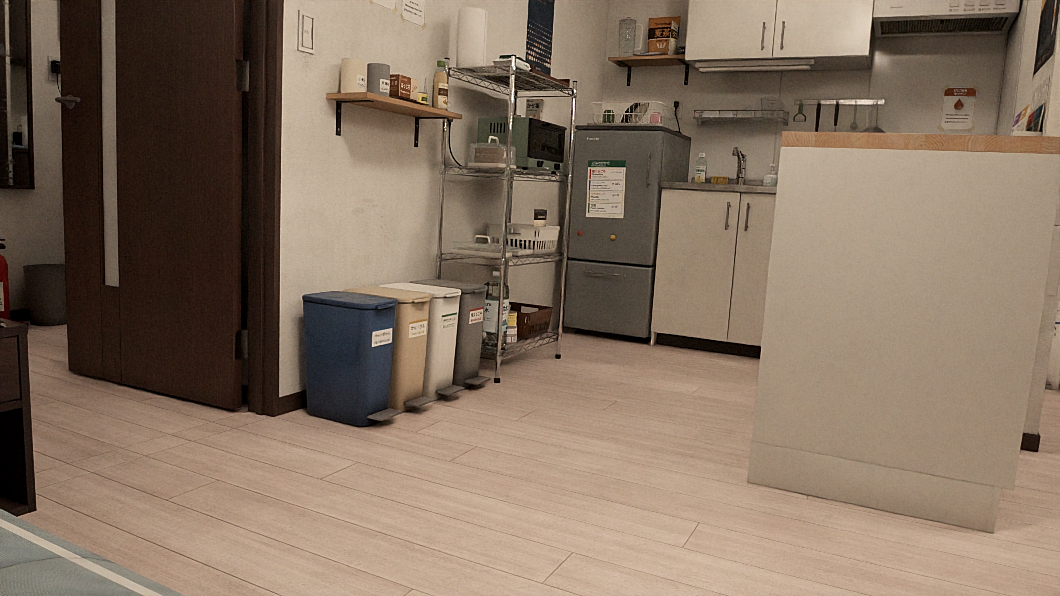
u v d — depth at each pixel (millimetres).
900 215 1726
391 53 2615
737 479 1980
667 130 3747
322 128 2352
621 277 3838
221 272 2259
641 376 3127
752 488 1921
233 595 1278
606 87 4404
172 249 2342
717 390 2954
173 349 2389
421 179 2866
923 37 3614
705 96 4137
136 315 2451
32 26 3423
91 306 2550
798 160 1818
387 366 2297
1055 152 1572
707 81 4123
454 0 2925
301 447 2039
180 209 2308
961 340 1693
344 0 2371
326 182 2397
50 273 3422
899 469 1782
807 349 1853
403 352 2373
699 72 4144
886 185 1733
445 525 1608
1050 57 2296
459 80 3023
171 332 2385
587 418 2473
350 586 1334
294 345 2350
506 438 2220
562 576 1415
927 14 3242
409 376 2413
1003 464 1677
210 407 2352
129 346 2483
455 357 2719
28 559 433
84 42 2428
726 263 3602
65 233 2572
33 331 3321
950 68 3574
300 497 1708
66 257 2583
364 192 2572
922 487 1762
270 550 1448
